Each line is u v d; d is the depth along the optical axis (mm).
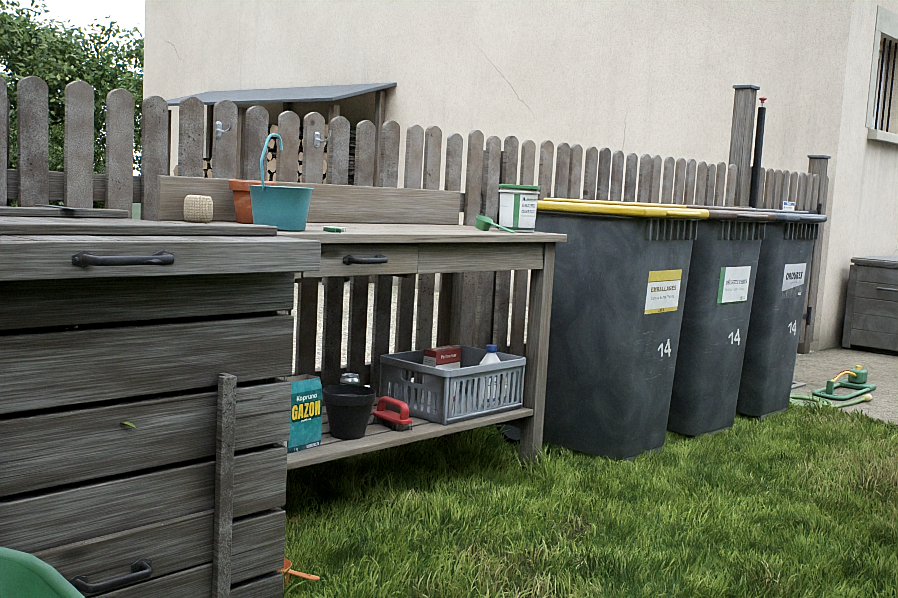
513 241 2923
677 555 2489
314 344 3159
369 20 9132
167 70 11556
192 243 1656
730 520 2823
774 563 2467
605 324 3305
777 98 6471
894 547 2687
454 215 3424
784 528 2746
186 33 11244
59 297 1547
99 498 1640
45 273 1471
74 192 2498
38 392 1539
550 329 3458
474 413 2964
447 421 2870
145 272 1596
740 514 2880
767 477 3314
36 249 1457
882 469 3527
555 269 3420
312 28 9702
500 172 3853
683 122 6952
